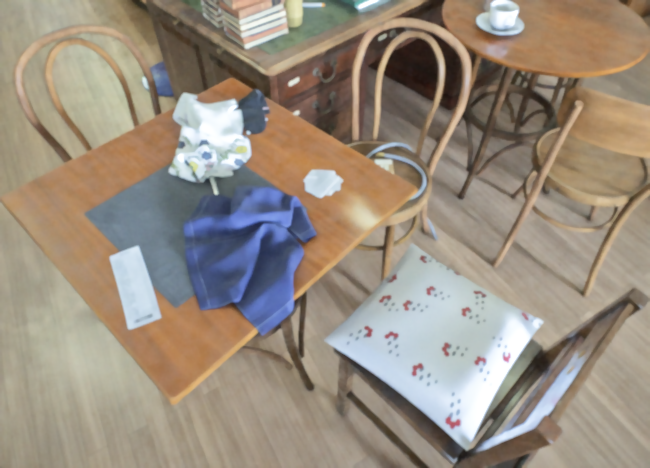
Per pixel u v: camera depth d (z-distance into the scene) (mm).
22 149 2394
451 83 2525
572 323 1754
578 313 1782
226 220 1049
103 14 3360
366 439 1485
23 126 2517
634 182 1602
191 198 1155
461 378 1030
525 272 1905
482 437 1080
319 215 1121
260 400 1564
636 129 1297
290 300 949
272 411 1541
